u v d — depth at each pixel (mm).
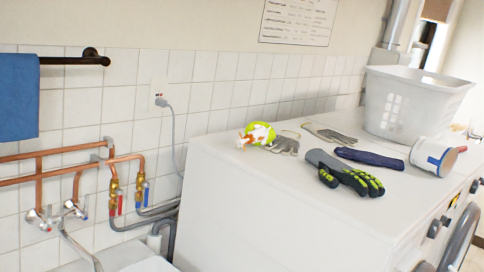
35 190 1057
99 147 1187
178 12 1236
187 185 1347
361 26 2185
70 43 1016
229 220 1241
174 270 1301
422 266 1245
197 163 1300
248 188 1172
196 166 1305
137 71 1198
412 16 2694
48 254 1177
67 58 945
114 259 1294
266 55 1640
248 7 1464
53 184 1114
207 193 1289
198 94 1421
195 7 1279
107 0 1052
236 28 1453
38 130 939
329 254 1024
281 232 1115
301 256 1083
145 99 1254
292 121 1717
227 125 1605
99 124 1161
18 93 875
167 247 1577
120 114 1202
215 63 1433
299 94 1938
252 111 1697
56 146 1082
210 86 1454
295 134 1493
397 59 2287
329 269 1031
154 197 1429
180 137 1426
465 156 1662
